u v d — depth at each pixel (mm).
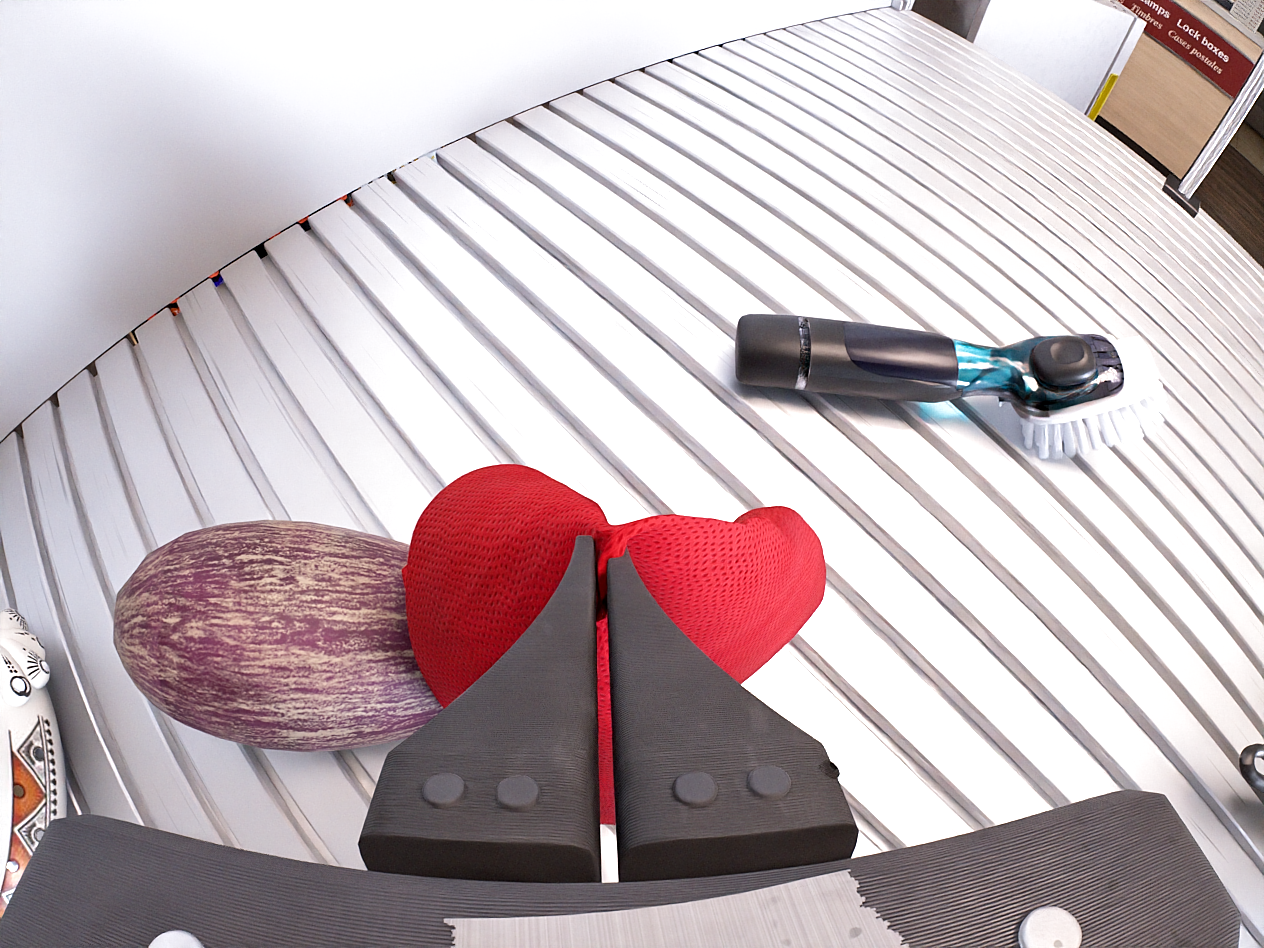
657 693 73
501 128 496
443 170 463
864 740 280
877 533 342
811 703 289
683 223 445
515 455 344
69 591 274
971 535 340
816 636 305
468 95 457
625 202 453
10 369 295
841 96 575
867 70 622
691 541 131
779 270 429
